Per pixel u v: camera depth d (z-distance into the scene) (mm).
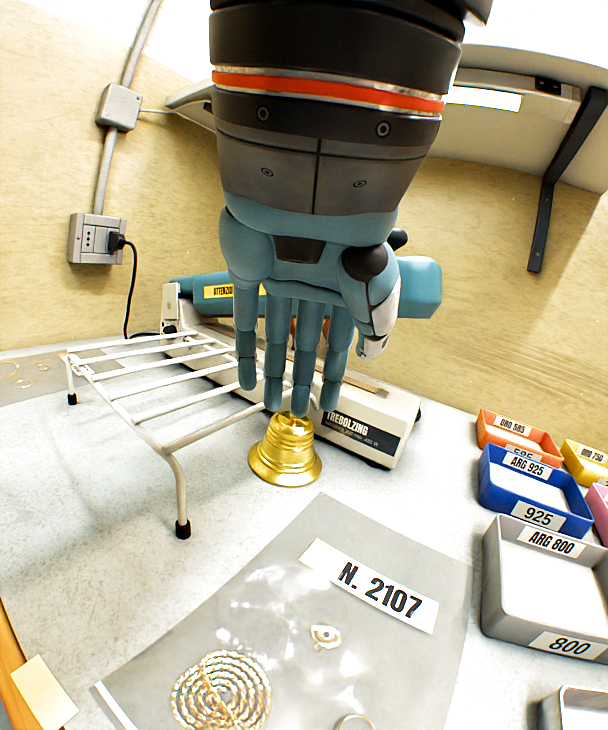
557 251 388
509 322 454
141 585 125
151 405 313
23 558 103
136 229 487
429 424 424
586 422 394
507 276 443
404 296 253
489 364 483
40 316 372
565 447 366
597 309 364
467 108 287
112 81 318
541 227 382
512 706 72
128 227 471
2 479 142
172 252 581
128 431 256
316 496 238
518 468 308
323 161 52
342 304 148
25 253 319
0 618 65
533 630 103
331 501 235
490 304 467
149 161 453
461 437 398
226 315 411
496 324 467
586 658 82
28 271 333
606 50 219
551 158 307
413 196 504
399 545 196
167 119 443
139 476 207
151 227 515
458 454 348
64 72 244
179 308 414
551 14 250
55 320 399
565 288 391
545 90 175
